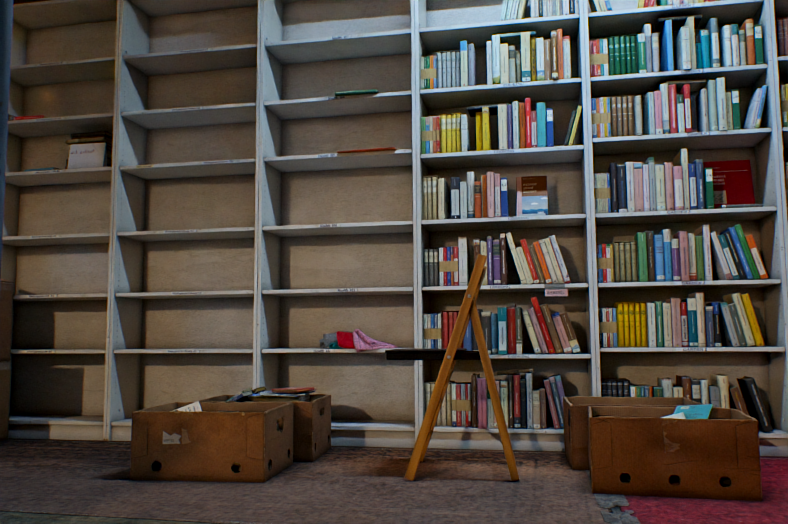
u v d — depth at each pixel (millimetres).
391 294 3672
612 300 3455
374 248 3713
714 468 2253
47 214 4113
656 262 3194
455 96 3520
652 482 2294
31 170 3943
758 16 3286
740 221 3376
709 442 2262
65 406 3973
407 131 3739
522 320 3530
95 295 3711
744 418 2384
